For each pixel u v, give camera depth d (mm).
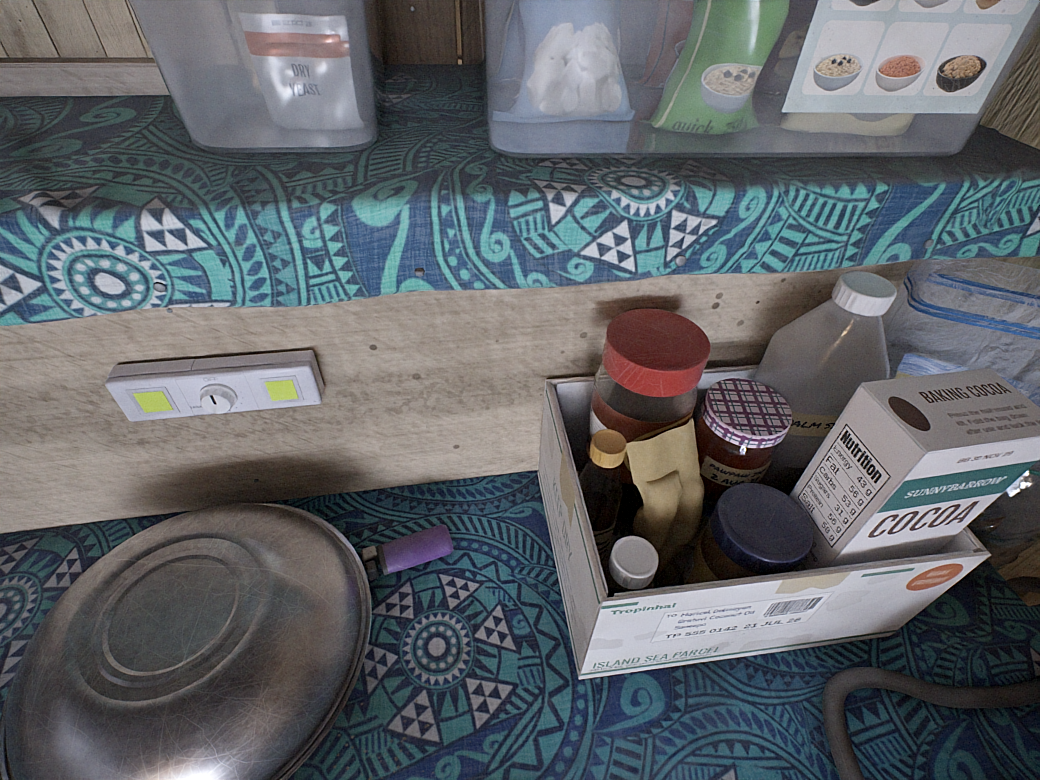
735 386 485
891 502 358
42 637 405
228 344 447
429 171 375
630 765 426
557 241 379
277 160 385
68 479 520
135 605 416
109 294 349
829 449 401
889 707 463
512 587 531
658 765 426
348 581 476
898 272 522
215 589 427
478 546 562
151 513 575
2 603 502
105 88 477
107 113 447
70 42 2778
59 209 315
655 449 423
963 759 437
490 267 383
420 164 387
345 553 511
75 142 396
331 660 424
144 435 499
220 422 504
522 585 532
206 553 448
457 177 372
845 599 425
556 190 364
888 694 471
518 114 429
